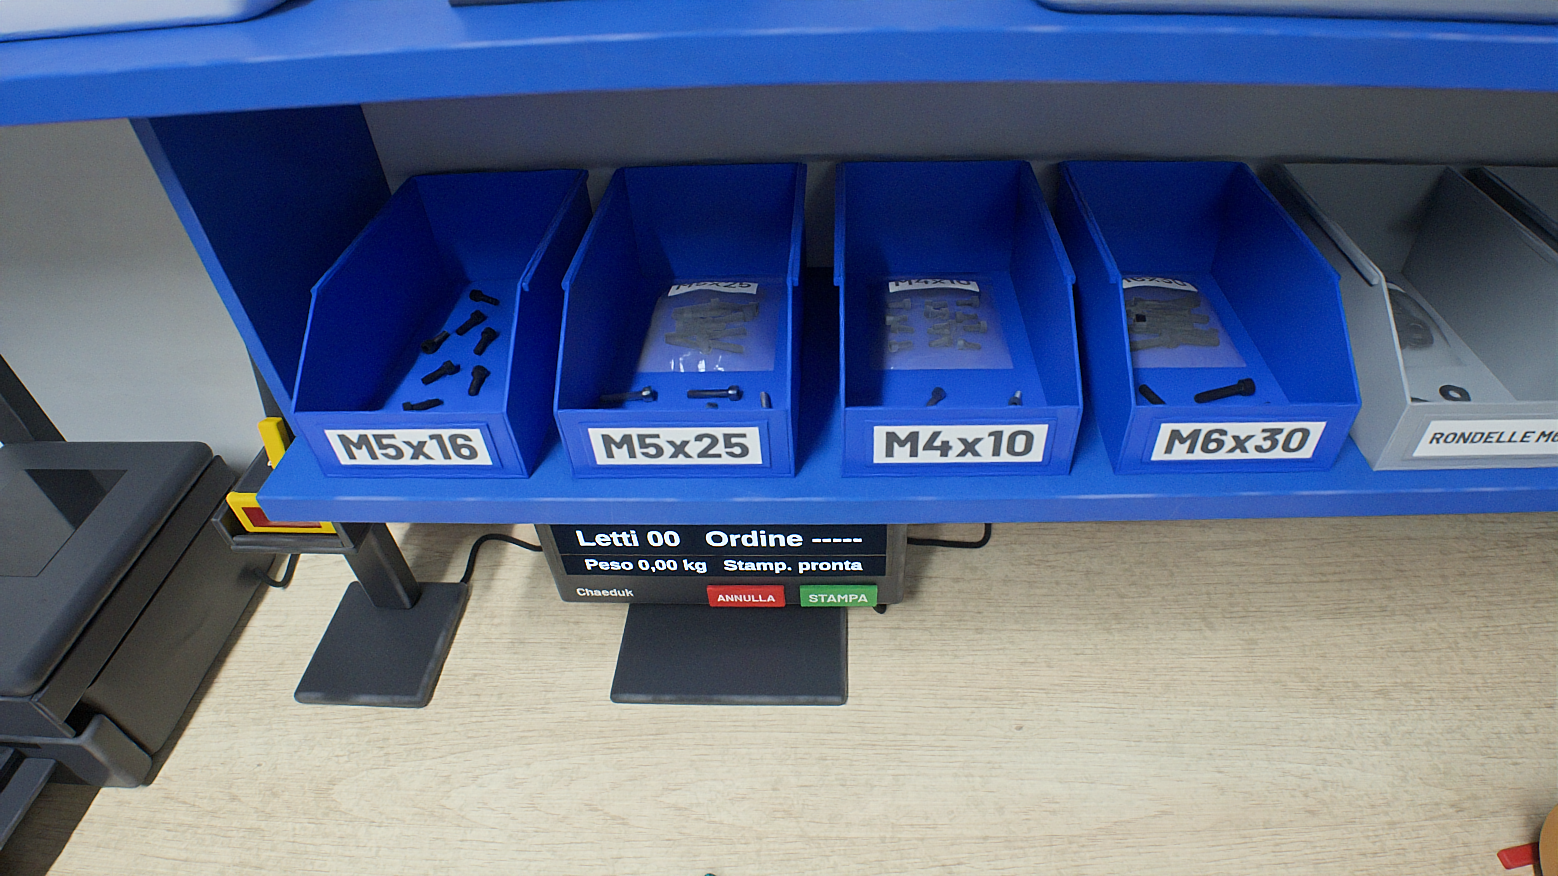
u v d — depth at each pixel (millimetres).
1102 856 551
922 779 598
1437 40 284
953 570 742
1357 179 542
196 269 619
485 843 567
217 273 414
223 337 660
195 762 612
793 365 444
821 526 605
